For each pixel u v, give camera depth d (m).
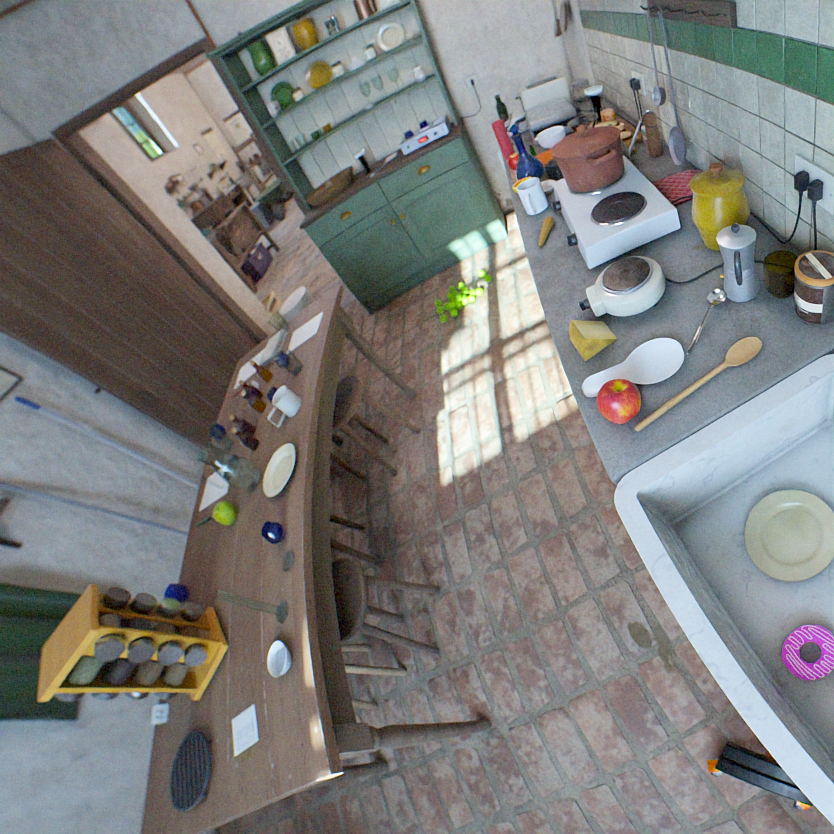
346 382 1.229
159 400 0.705
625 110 1.699
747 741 0.947
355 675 0.805
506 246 2.548
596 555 1.330
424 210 2.047
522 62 2.188
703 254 1.012
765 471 0.869
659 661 1.107
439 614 1.081
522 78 2.264
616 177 1.107
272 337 0.968
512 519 1.384
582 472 1.542
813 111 0.714
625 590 1.257
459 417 1.667
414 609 1.068
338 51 1.255
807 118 0.738
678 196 1.175
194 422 0.911
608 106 1.824
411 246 2.108
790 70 0.702
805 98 0.712
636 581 1.281
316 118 1.377
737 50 0.797
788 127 0.801
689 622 0.505
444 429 1.618
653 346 0.803
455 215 2.226
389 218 1.892
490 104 2.229
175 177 2.151
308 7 0.902
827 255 0.818
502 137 1.321
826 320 0.858
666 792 0.810
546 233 1.070
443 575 1.186
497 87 2.186
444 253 2.315
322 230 1.570
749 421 0.722
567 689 1.001
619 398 0.664
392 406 1.674
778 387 0.768
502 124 1.294
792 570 0.719
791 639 0.623
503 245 2.554
